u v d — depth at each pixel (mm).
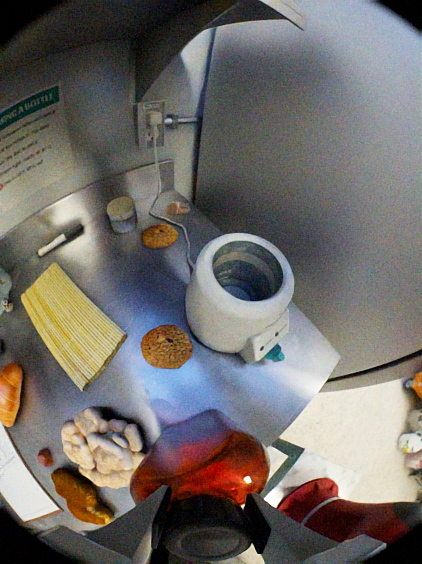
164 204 430
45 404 151
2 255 217
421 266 147
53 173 236
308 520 106
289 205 299
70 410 162
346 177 192
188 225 396
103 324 240
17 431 95
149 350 233
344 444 753
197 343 260
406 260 166
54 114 148
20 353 178
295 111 187
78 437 120
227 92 242
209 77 239
